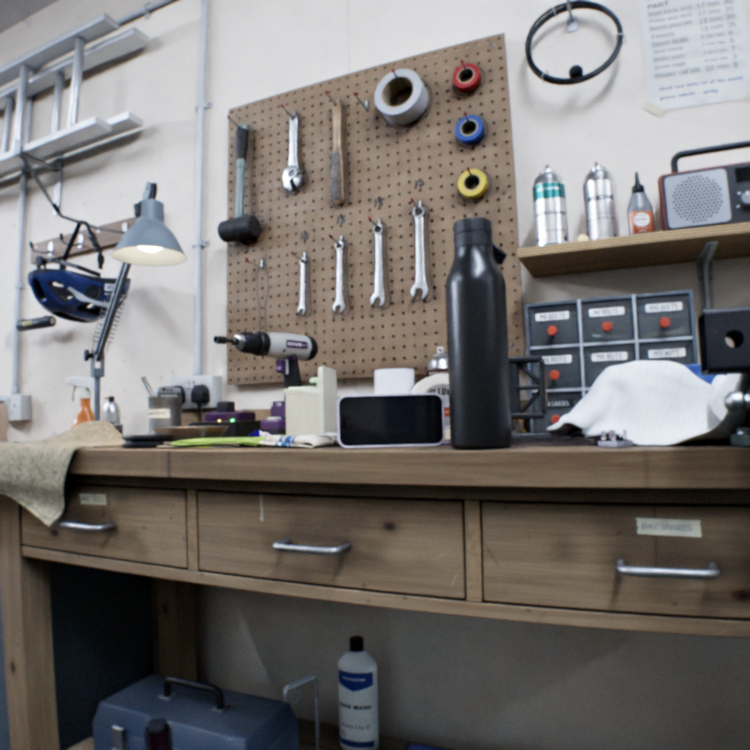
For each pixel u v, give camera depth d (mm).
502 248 1245
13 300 1962
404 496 756
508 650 1221
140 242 1016
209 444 918
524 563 689
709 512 610
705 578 576
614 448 646
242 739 966
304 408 985
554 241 1098
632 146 1167
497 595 700
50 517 968
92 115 1847
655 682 1099
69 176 1875
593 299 1009
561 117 1230
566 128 1224
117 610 1448
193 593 1492
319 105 1452
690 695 1070
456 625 1271
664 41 1144
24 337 1924
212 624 1541
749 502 594
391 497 776
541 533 683
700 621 607
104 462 934
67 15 1951
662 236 970
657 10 1151
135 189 1739
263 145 1517
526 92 1263
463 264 730
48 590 1112
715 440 643
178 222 1658
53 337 1860
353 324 1381
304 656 1422
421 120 1336
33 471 987
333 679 1386
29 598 1073
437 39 1357
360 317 1375
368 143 1390
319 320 1420
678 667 1083
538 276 1221
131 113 1661
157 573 921
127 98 1782
